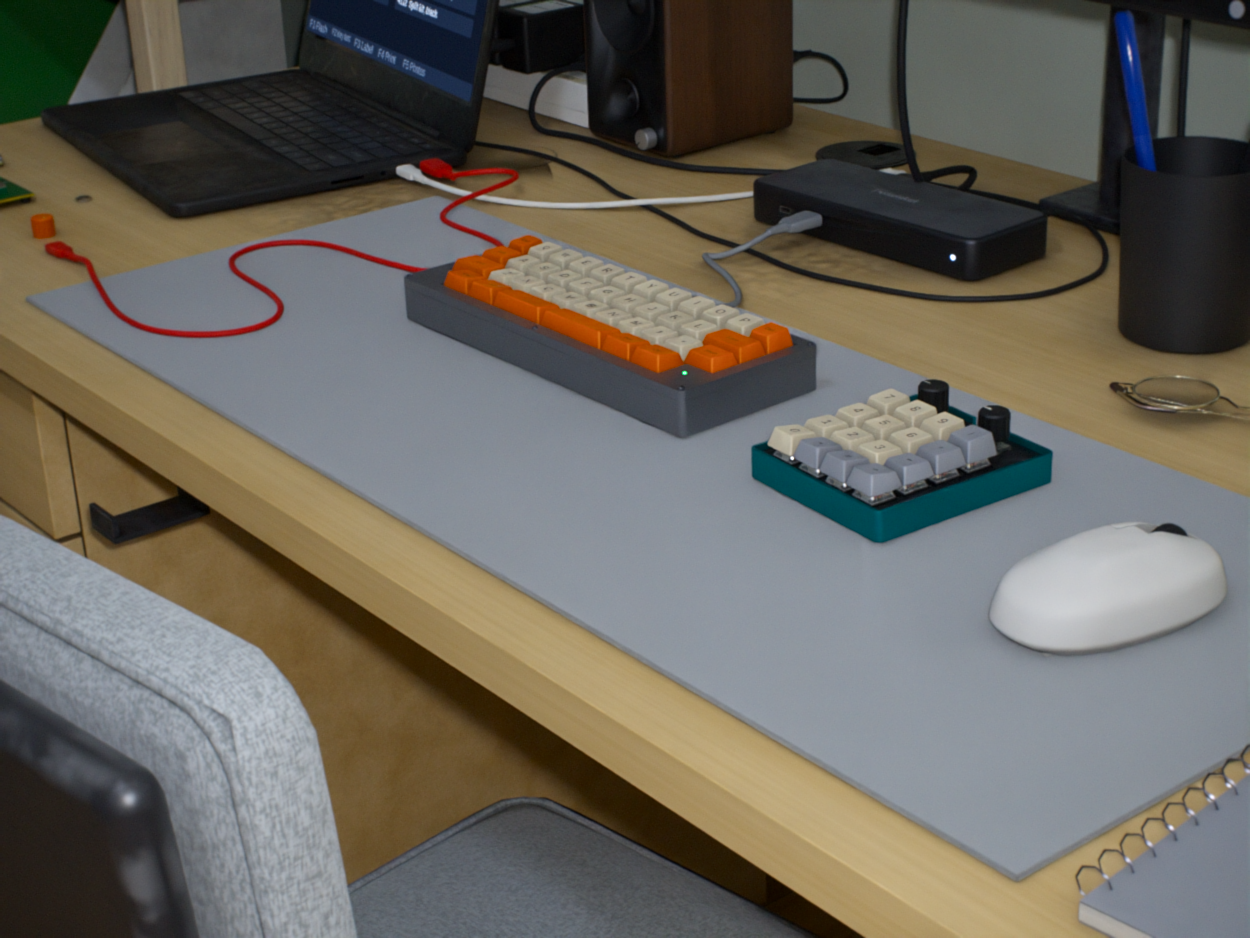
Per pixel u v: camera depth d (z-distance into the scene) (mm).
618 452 1035
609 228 1376
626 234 1363
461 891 1174
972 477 960
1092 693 809
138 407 1119
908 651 844
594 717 821
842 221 1313
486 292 1164
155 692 550
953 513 950
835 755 775
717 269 1271
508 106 1676
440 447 1049
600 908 1152
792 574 909
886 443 967
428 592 912
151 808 529
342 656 1506
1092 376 1113
